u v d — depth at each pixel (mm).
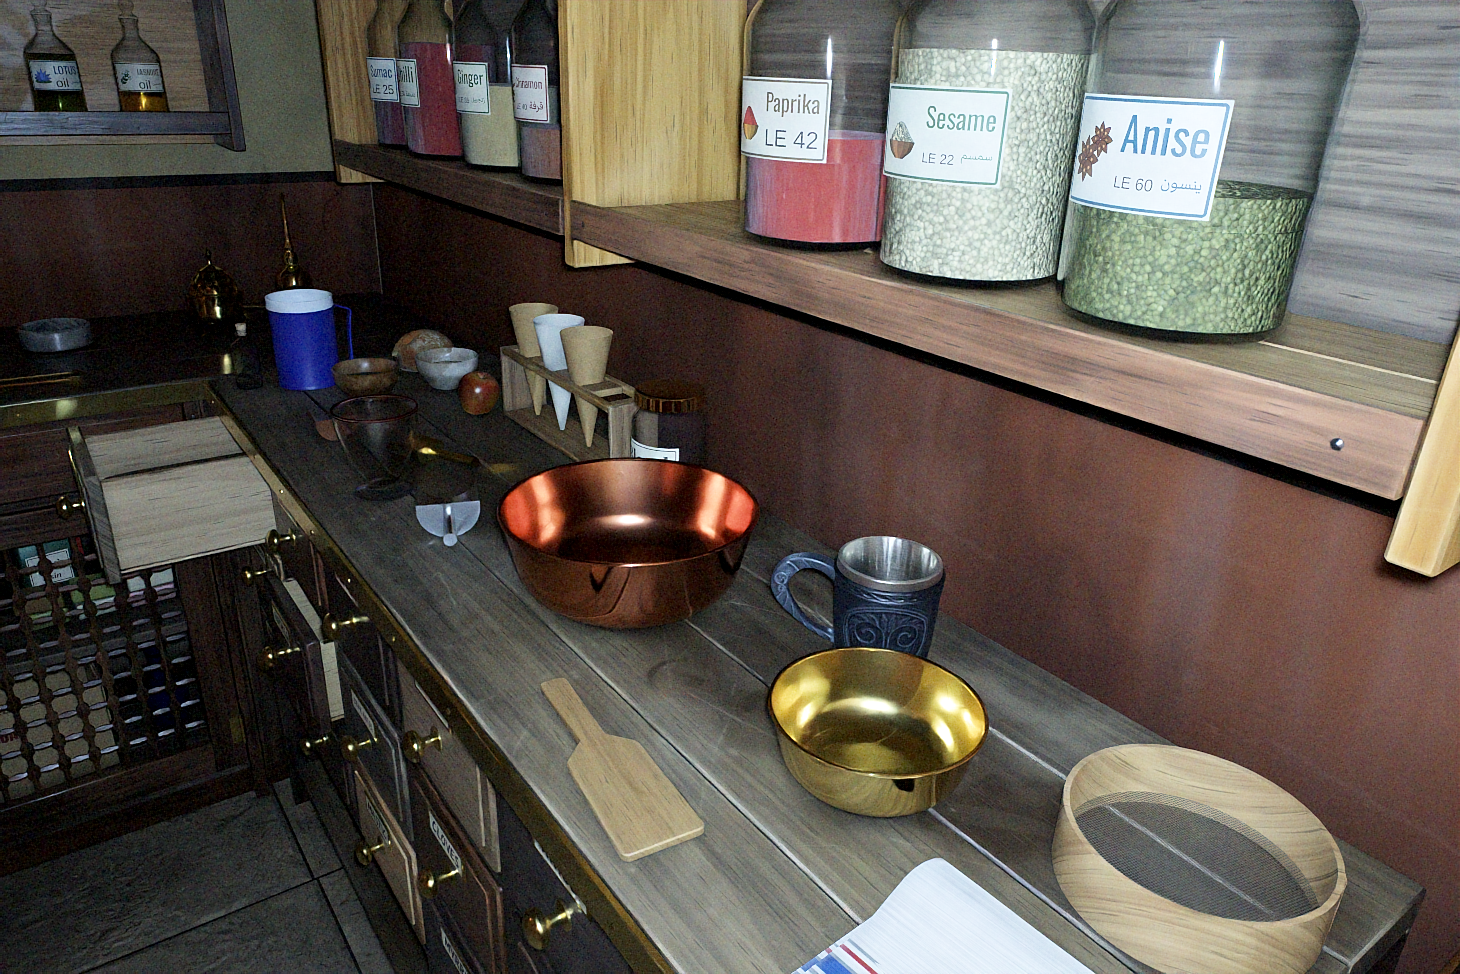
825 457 1112
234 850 1833
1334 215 632
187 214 1991
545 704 836
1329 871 638
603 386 1309
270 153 2042
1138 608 824
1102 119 558
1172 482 776
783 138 781
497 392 1494
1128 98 539
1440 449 427
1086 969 588
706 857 681
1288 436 474
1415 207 595
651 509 1093
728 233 889
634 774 747
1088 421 826
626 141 1013
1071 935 630
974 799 745
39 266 1877
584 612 898
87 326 1759
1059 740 816
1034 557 901
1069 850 653
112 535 1380
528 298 1651
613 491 1087
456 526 1121
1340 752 713
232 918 1690
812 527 1157
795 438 1149
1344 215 627
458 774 941
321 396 1558
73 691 1692
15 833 1709
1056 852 678
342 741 1219
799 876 668
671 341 1321
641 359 1394
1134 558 817
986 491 931
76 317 1939
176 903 1715
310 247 2147
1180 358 511
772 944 616
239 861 1809
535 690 854
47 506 1582
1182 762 730
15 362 1667
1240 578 747
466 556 1078
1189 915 585
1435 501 433
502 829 888
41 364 1661
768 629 960
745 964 601
